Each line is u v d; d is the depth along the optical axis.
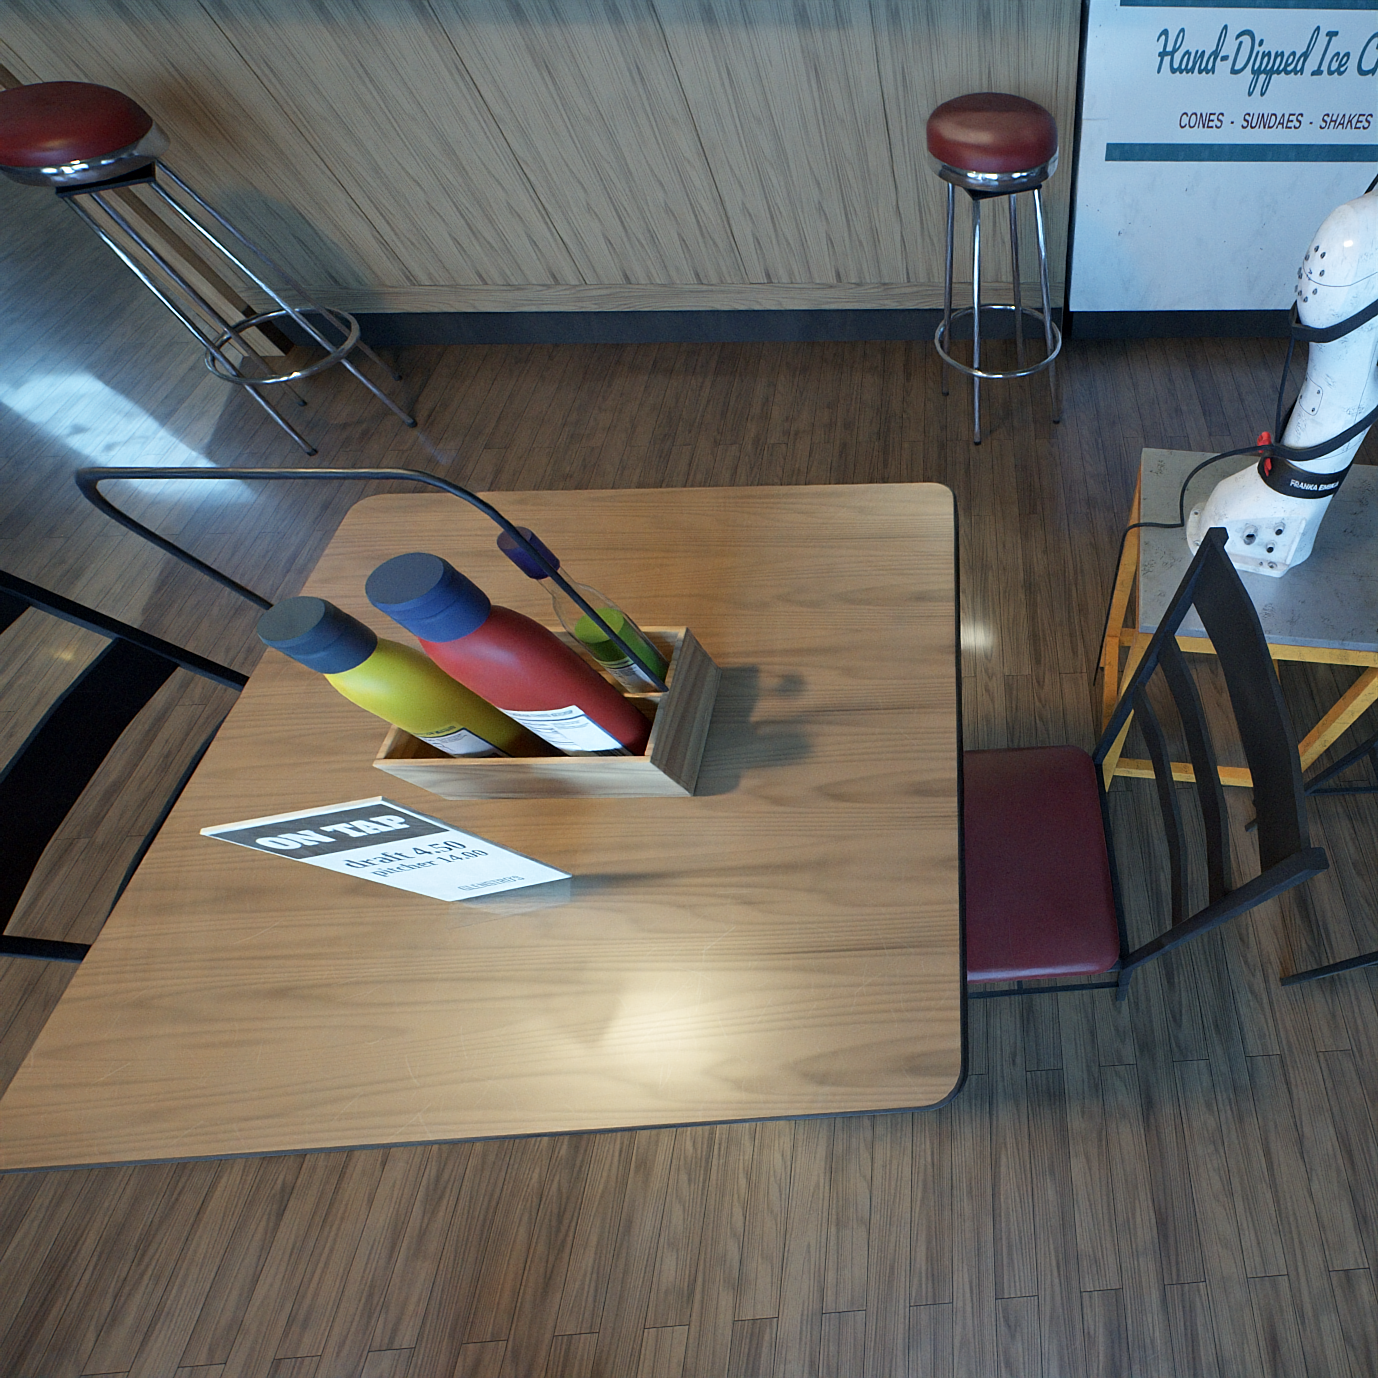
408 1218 0.995
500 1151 1.038
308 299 1.684
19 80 1.432
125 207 1.619
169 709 1.393
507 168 1.619
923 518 0.636
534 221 1.721
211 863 0.461
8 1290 0.944
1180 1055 1.127
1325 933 1.231
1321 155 1.689
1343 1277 0.990
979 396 1.734
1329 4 1.442
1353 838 1.322
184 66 1.431
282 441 1.787
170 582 1.552
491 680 0.360
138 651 0.607
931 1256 0.989
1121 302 1.992
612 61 1.463
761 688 0.541
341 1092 0.398
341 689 0.369
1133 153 1.662
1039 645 1.528
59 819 0.558
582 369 1.966
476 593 0.332
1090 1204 1.025
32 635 1.472
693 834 0.480
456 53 1.434
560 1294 0.958
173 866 0.460
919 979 0.437
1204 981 1.185
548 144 1.586
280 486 1.708
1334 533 0.902
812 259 1.845
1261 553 0.858
